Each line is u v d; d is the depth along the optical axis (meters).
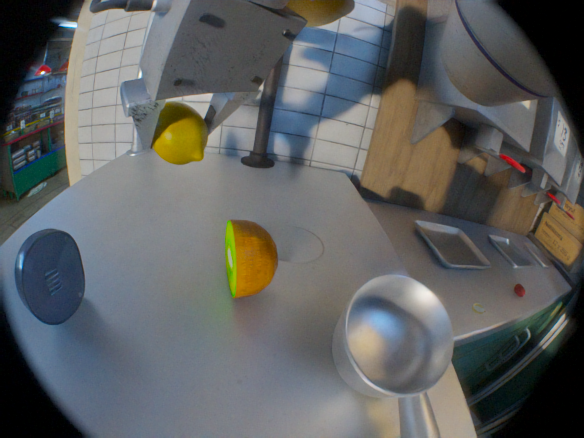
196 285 0.170
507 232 0.570
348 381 0.100
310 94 0.436
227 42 0.103
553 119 0.195
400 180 0.488
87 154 0.457
